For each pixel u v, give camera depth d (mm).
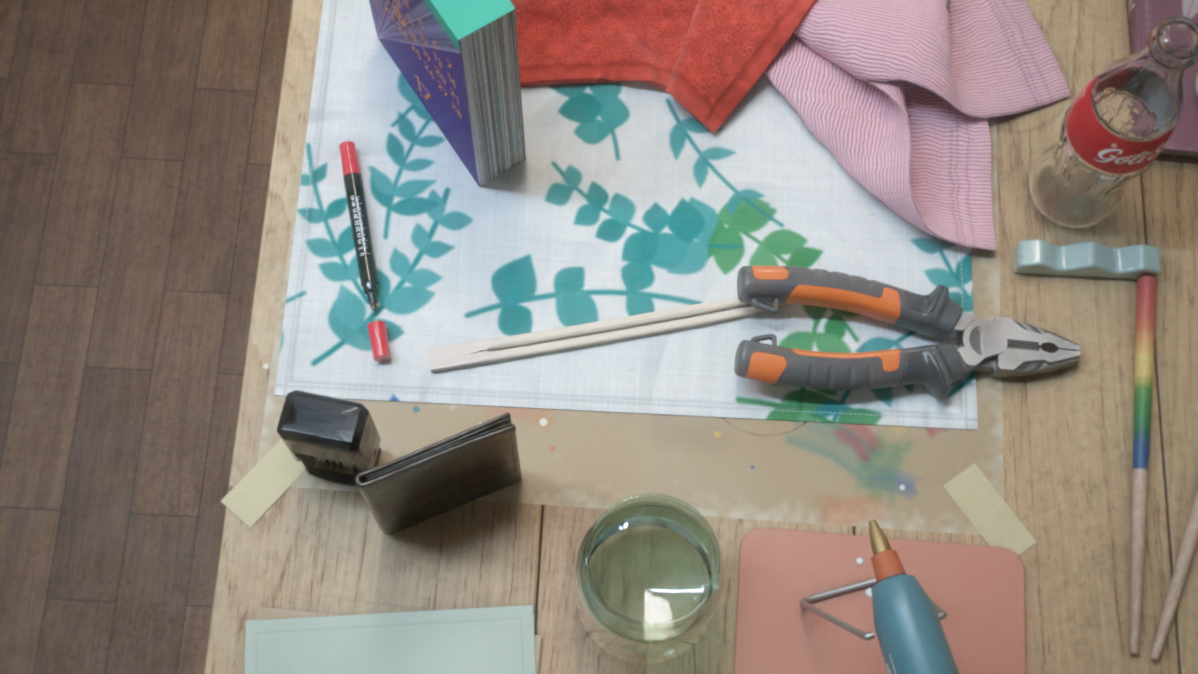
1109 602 813
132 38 1772
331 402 763
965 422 843
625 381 849
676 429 841
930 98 896
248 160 1722
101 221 1694
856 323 862
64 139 1727
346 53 915
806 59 903
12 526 1579
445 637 799
